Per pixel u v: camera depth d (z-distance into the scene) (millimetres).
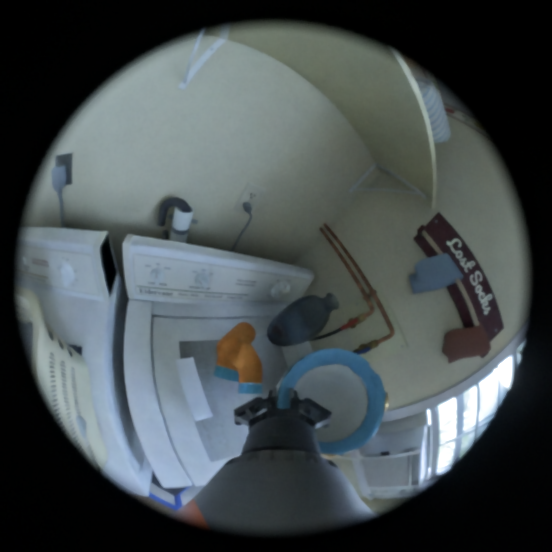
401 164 242
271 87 147
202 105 152
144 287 305
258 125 246
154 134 161
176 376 267
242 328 473
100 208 213
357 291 531
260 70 94
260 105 194
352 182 467
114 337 246
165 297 358
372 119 159
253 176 381
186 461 113
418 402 210
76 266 132
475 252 142
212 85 108
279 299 587
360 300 502
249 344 439
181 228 366
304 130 277
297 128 269
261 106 197
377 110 115
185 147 235
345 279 581
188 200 372
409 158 185
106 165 134
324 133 288
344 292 578
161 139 183
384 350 388
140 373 210
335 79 85
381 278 454
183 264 334
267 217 532
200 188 356
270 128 260
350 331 515
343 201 548
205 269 375
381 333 412
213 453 166
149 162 217
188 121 177
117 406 128
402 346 336
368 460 183
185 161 269
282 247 702
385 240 444
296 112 223
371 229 492
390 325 367
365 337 460
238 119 218
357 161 383
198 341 362
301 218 581
